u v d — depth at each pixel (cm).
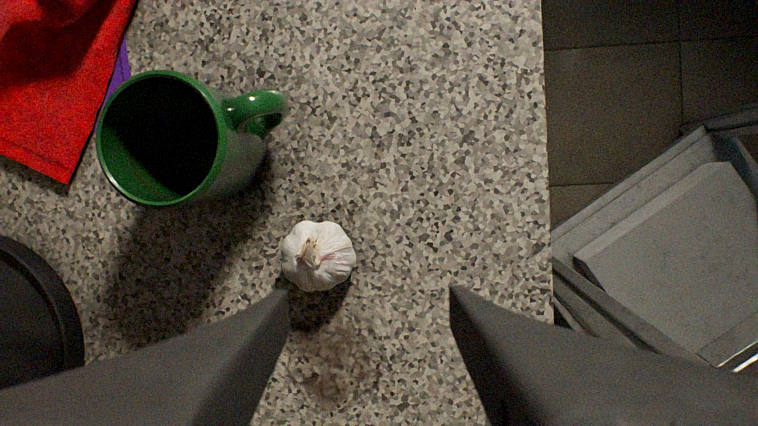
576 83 126.9
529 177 40.5
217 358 8.6
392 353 42.3
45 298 43.3
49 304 43.2
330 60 41.6
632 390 6.7
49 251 45.0
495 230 40.9
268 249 42.9
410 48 40.9
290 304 43.0
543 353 8.3
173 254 43.8
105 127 34.3
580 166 127.8
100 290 44.7
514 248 40.9
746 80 122.8
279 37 41.9
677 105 124.7
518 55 40.1
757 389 6.6
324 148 42.0
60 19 39.4
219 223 43.2
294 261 38.5
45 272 43.7
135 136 37.7
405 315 42.0
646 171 113.0
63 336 42.8
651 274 103.3
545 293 40.8
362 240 42.1
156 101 37.8
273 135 42.4
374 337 42.4
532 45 39.9
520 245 40.8
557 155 128.3
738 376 7.1
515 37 40.0
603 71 126.1
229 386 8.3
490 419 9.3
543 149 40.3
